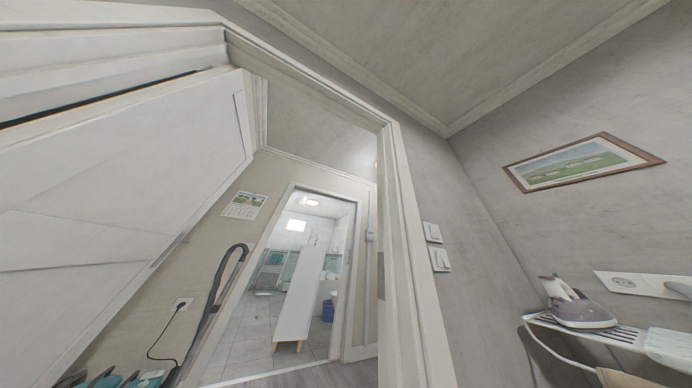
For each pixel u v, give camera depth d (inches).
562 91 32.67
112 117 13.46
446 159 41.92
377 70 39.96
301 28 33.09
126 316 32.66
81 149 12.56
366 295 58.99
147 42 14.74
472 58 36.14
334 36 34.44
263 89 46.30
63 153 11.75
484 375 12.24
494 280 20.59
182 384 31.45
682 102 20.84
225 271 44.01
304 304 56.20
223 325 38.16
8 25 9.10
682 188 18.60
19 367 15.73
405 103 46.82
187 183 27.04
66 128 11.38
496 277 21.26
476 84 41.18
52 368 18.80
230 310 40.10
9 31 9.21
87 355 28.59
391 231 18.22
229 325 62.14
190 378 32.14
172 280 38.37
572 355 19.99
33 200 11.61
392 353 11.68
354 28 32.99
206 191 34.17
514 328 17.21
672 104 21.40
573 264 22.86
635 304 18.17
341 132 60.86
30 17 9.76
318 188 76.89
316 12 31.25
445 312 13.73
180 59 17.79
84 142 12.54
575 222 24.27
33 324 15.18
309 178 78.16
